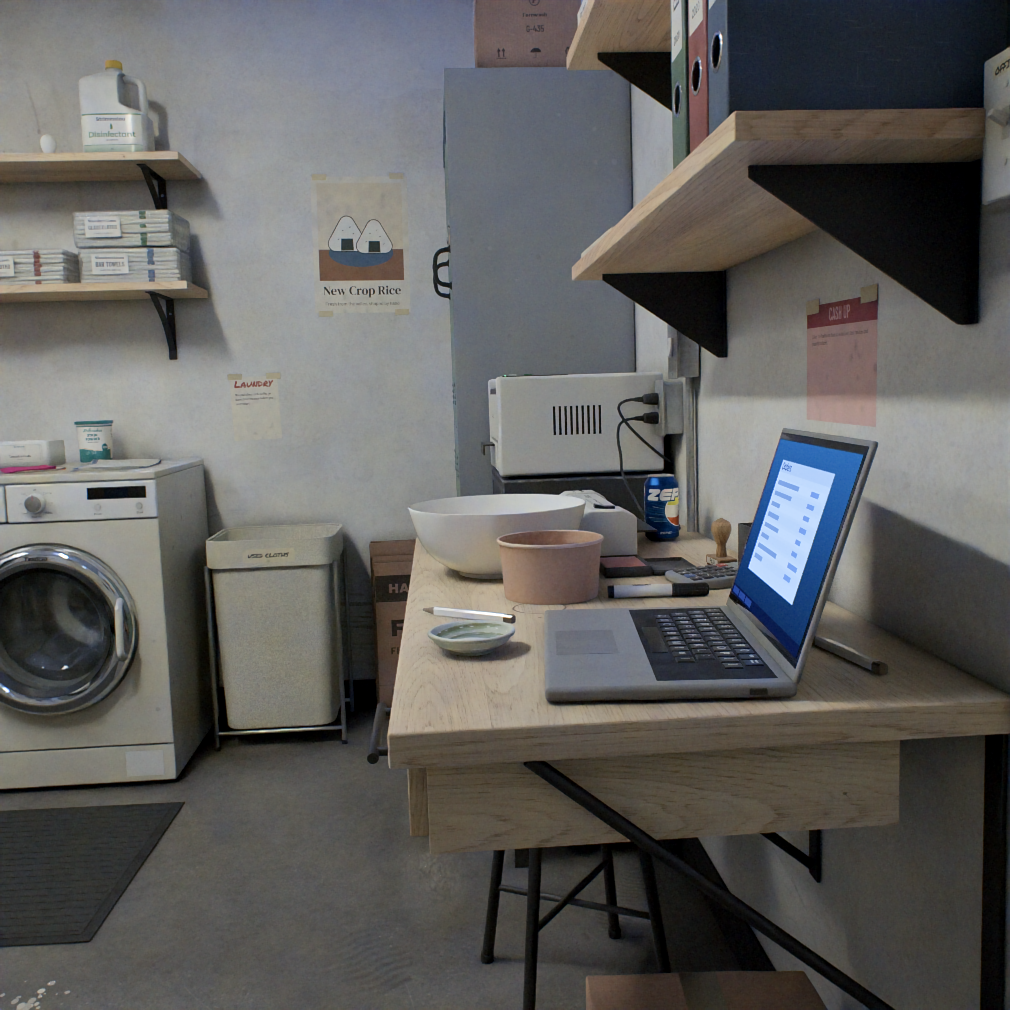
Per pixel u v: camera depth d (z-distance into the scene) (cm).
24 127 303.2
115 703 265.3
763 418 153.5
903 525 108.3
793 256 138.0
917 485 104.8
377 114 310.5
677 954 180.7
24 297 294.7
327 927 193.8
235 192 309.7
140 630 263.8
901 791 111.3
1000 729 87.4
